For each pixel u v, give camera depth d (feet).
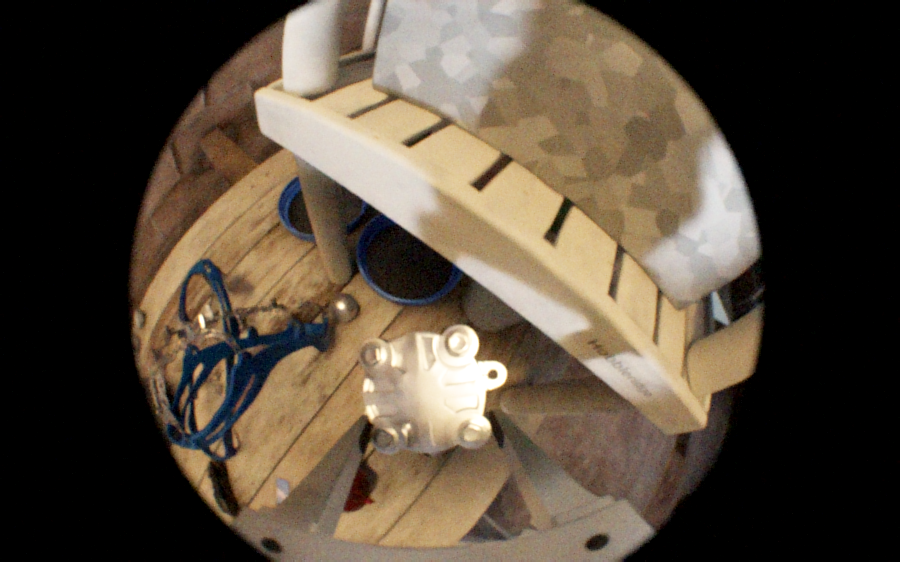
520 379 1.352
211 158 1.549
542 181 0.439
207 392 0.869
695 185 0.236
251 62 1.362
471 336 0.496
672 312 0.418
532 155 0.407
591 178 0.371
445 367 0.474
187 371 0.504
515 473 0.349
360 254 1.345
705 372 0.310
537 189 0.424
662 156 0.253
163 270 0.960
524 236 0.328
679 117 0.180
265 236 1.299
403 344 0.511
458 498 1.022
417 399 0.465
